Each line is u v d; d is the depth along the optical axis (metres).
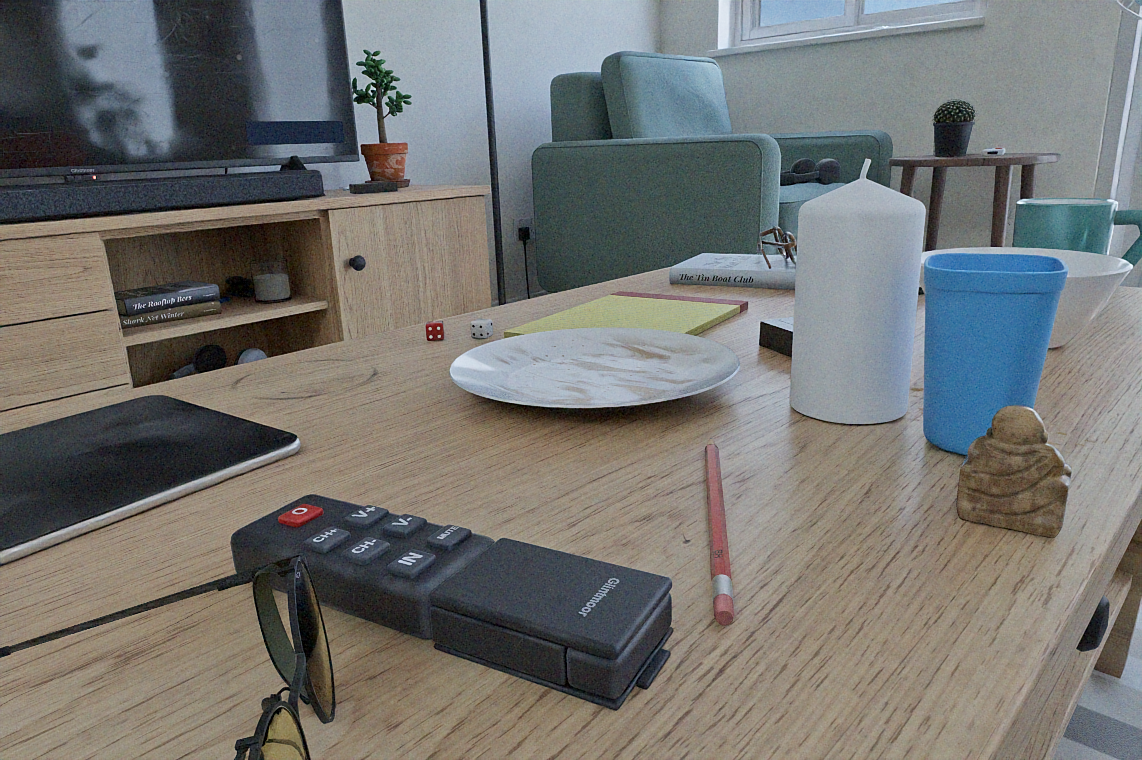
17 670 0.270
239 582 0.253
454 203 1.926
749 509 0.366
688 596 0.298
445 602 0.263
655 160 2.105
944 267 0.436
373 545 0.294
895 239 0.434
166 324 1.561
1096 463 0.401
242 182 1.542
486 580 0.273
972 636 0.268
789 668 0.256
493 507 0.378
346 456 0.449
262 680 0.260
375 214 1.770
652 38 3.002
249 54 1.699
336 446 0.465
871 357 0.452
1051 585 0.296
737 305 0.773
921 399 0.507
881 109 2.540
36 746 0.234
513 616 0.251
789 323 0.635
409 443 0.465
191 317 1.612
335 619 0.292
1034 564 0.311
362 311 1.789
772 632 0.275
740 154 1.932
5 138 1.414
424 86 2.301
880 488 0.382
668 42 3.015
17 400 1.330
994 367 0.390
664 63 2.391
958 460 0.411
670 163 2.074
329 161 1.878
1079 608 0.290
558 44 2.657
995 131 2.333
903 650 0.262
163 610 0.302
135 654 0.276
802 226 0.461
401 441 0.469
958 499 0.349
